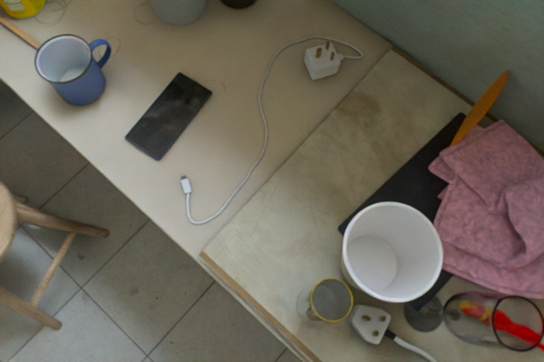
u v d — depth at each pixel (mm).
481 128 711
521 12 583
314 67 732
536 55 614
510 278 632
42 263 1397
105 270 1393
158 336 1332
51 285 1375
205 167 708
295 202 679
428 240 527
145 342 1326
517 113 714
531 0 562
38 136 1537
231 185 699
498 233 643
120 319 1346
